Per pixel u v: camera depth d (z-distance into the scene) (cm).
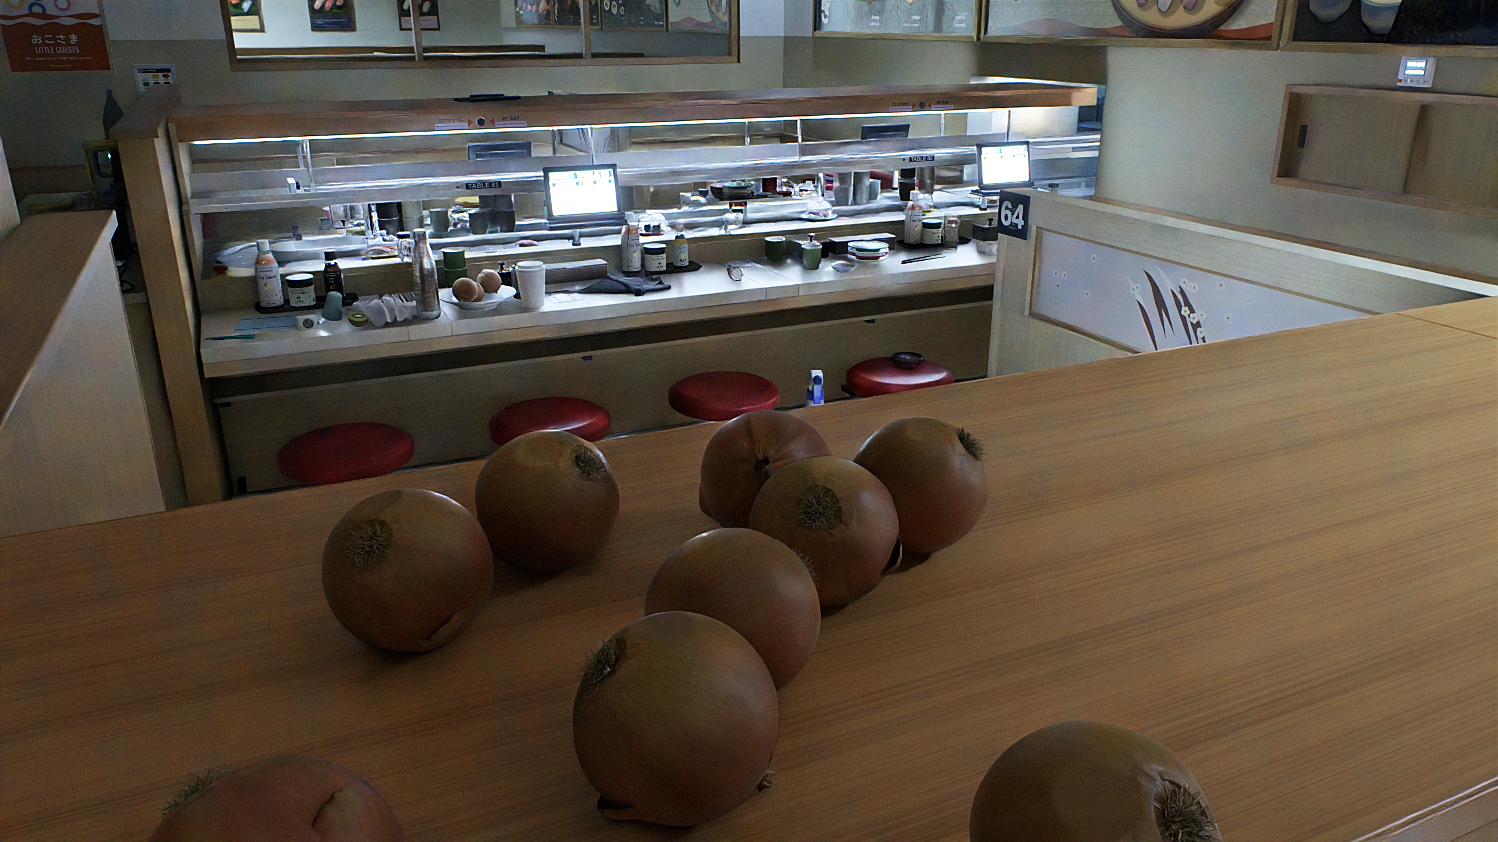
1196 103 399.5
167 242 283.0
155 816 40.0
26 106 528.9
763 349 414.7
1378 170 340.7
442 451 373.0
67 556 59.4
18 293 109.7
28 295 108.9
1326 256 159.7
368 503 48.9
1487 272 313.9
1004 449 74.2
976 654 50.3
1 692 47.4
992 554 59.7
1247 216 386.4
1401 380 88.4
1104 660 49.8
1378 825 39.6
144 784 41.7
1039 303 221.4
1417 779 42.0
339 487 68.1
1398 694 47.3
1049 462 72.0
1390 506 65.6
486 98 381.8
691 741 35.8
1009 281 225.2
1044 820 30.7
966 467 56.1
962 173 534.1
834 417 80.1
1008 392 85.5
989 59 503.6
